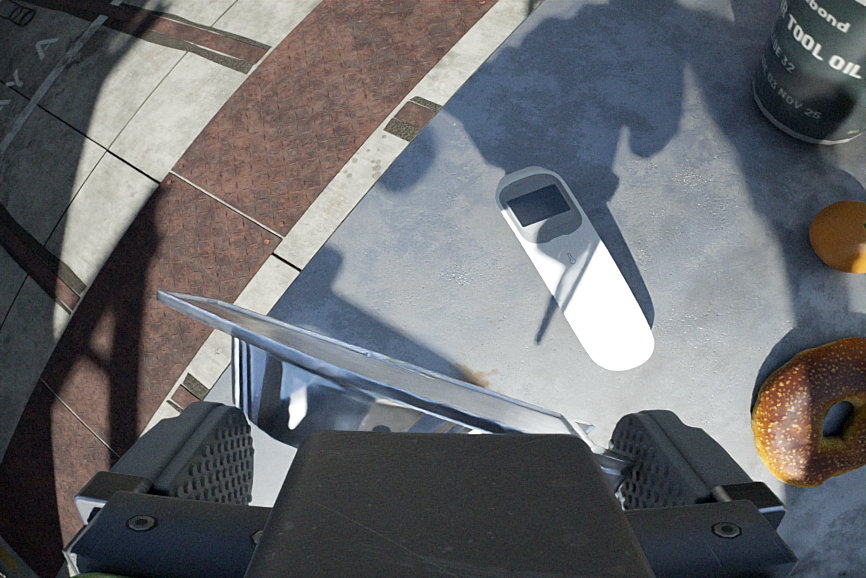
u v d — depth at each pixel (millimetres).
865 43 168
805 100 247
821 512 278
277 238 1389
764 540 67
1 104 1878
